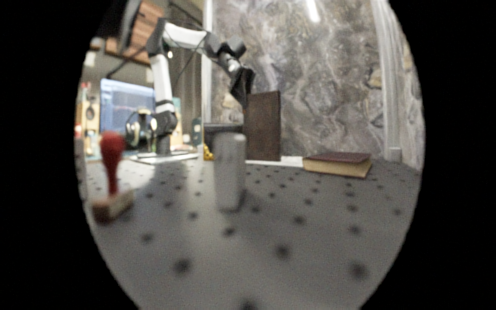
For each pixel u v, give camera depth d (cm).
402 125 41.7
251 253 11.1
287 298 7.4
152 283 8.0
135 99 129.0
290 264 9.8
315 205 18.8
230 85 58.6
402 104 41.0
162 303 6.8
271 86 74.7
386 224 12.8
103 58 122.2
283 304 7.1
